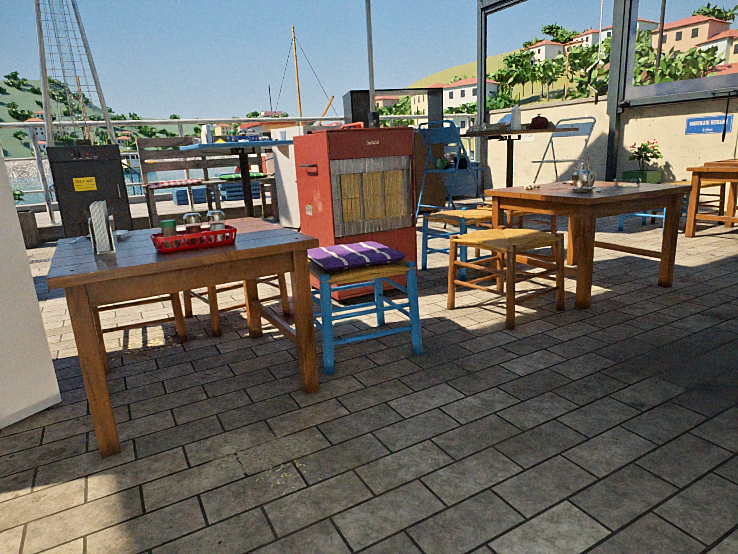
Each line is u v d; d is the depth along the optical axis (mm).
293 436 1160
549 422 1161
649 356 1477
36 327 1312
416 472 1009
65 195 3794
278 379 1457
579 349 1551
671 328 1678
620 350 1528
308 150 2098
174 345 1765
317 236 2173
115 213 3987
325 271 1495
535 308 1948
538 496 923
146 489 1002
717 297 1963
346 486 979
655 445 1055
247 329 1887
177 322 1768
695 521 844
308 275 1285
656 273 2343
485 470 1004
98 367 1071
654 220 3620
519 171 5911
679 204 2033
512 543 819
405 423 1190
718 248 2768
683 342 1562
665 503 889
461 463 1030
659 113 4358
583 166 5126
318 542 842
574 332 1688
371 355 1590
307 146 2100
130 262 1081
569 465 1006
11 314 1257
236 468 1053
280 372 1502
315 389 1365
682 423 1129
